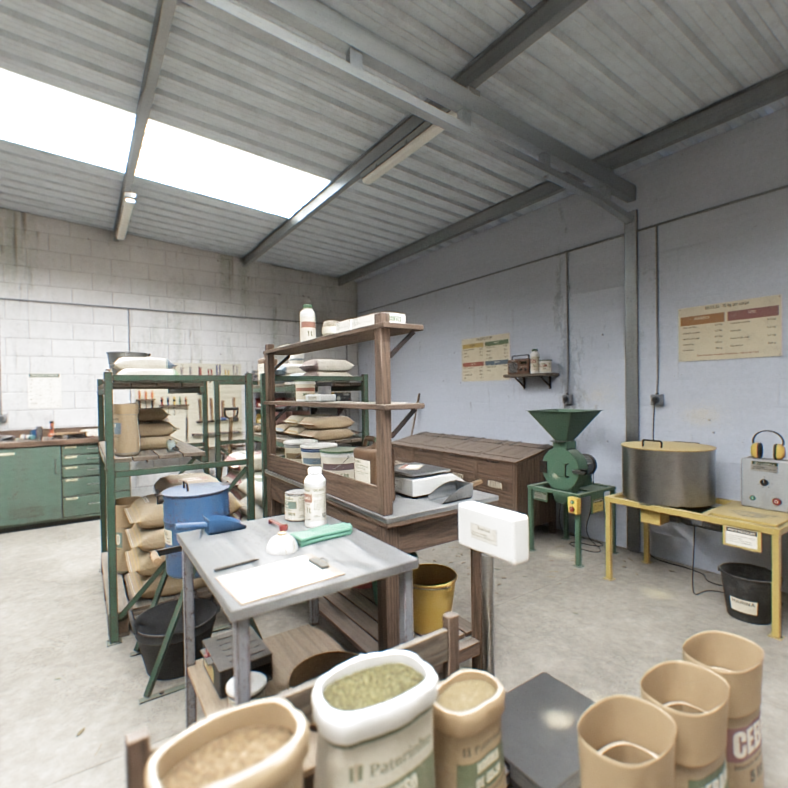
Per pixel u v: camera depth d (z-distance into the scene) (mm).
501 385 4936
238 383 4100
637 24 2362
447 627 1468
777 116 2952
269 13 2049
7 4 2372
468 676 1358
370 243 5682
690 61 2595
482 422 5180
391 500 1806
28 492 4576
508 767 1558
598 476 4028
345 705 1042
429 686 1081
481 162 3732
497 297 4957
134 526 2898
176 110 3197
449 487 2124
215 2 1864
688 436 3423
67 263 5271
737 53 2527
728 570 2800
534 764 1514
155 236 5700
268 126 3346
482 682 1344
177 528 1735
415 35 2482
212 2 1858
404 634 1485
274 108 3139
